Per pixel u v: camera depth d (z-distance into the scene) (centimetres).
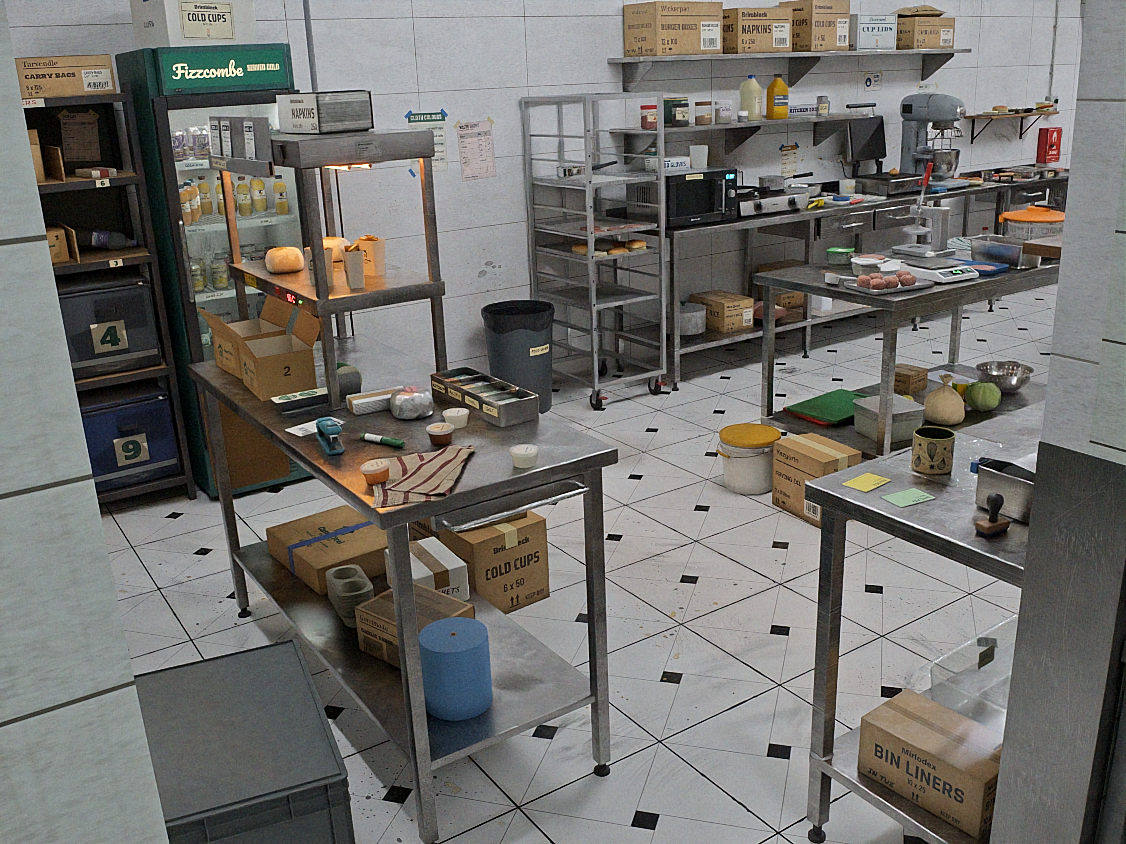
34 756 66.6
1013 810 171.1
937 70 726.4
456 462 232.0
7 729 65.2
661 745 277.9
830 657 223.5
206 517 439.0
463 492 218.5
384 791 264.3
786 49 605.9
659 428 523.8
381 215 522.6
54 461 62.9
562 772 268.9
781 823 246.8
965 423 440.5
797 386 581.9
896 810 214.6
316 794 203.5
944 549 187.7
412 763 234.6
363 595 291.4
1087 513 148.9
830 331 697.5
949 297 399.7
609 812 253.4
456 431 254.8
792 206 606.9
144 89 402.2
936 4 709.6
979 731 215.9
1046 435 152.2
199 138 416.7
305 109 278.4
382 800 261.0
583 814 253.1
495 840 245.6
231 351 310.1
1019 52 772.8
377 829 250.7
